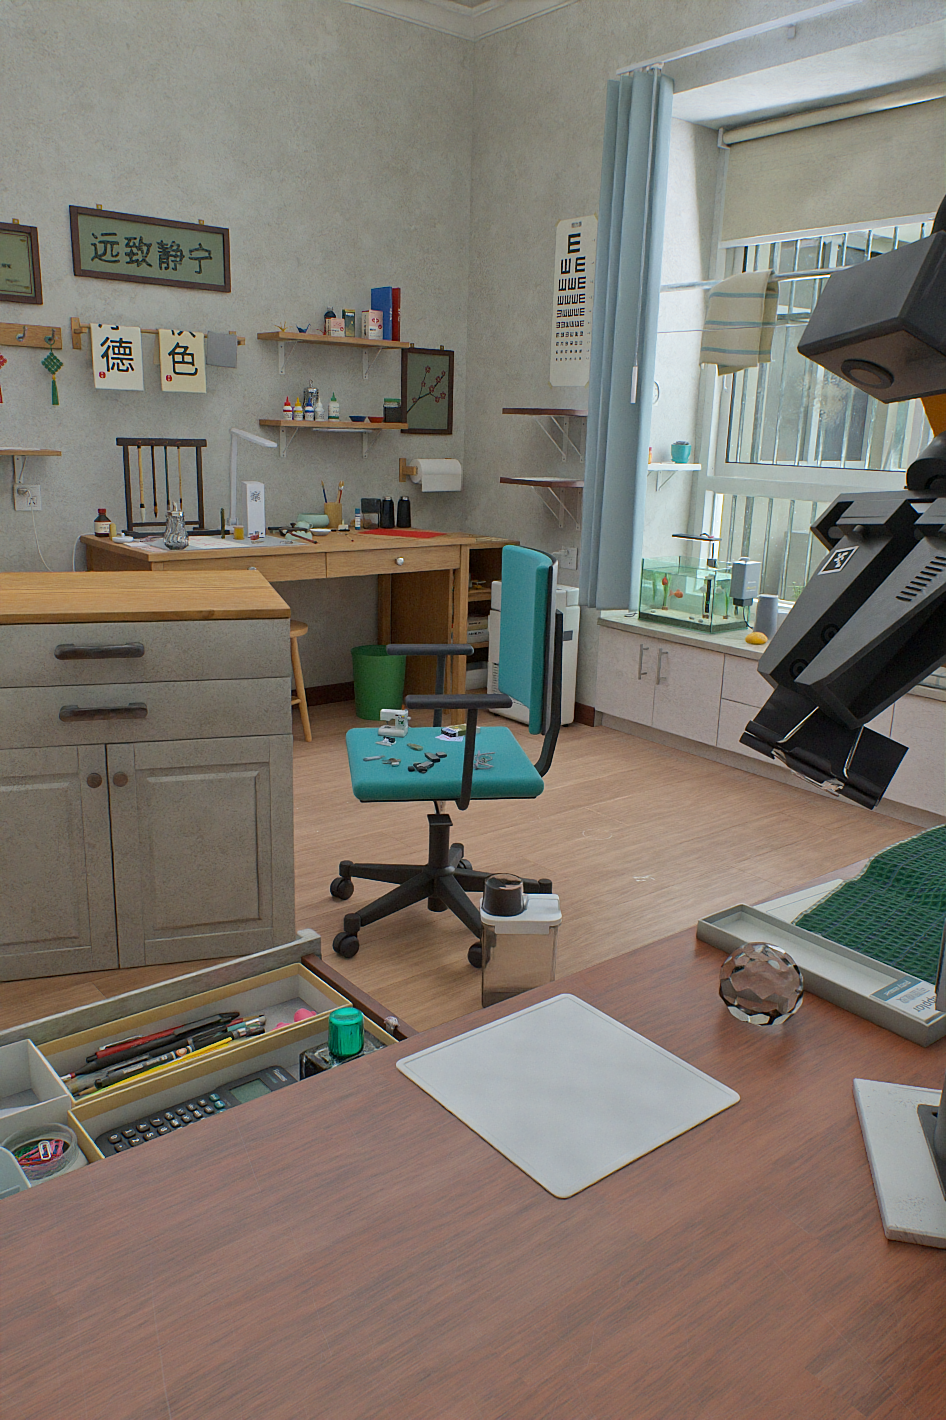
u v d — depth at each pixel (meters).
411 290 4.469
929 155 3.498
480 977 2.390
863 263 0.393
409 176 4.348
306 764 3.822
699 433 4.391
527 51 4.178
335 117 4.101
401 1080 0.723
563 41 4.031
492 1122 0.681
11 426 3.632
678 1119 0.689
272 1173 0.631
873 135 3.634
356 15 4.066
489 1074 0.730
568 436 4.296
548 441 4.388
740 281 3.689
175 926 2.390
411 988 2.335
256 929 2.449
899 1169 0.638
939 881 1.028
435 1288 0.551
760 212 4.001
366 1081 0.721
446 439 4.742
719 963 0.895
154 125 3.706
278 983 1.027
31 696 2.179
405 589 4.626
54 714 2.201
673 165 4.009
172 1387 0.492
